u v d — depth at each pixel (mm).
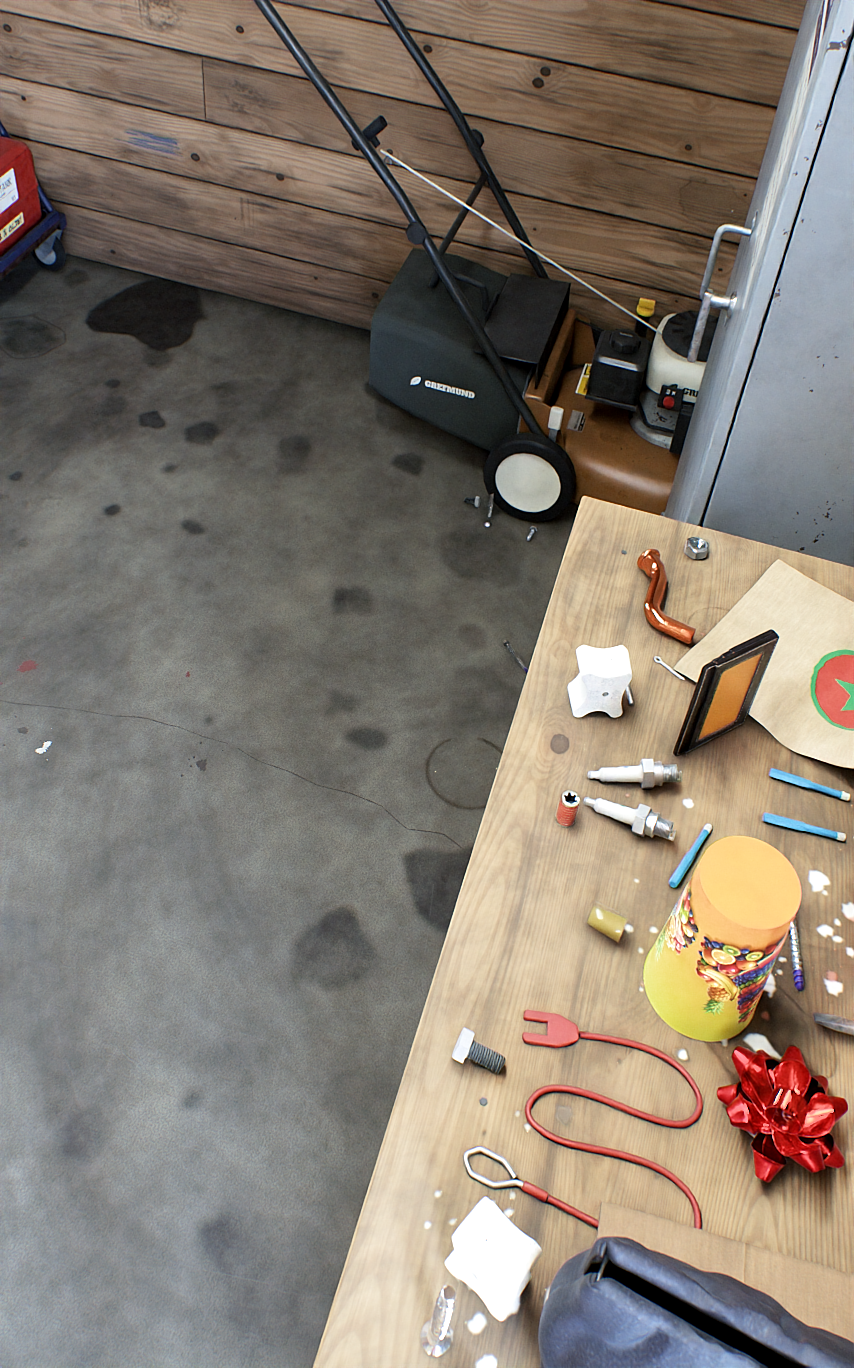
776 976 811
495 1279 618
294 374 2780
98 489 2439
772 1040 779
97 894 1804
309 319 2946
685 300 2630
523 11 2325
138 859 1852
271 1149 1570
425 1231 679
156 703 2068
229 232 2858
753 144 2365
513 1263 622
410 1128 718
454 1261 649
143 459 2518
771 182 1248
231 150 2711
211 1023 1681
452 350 2355
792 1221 701
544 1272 670
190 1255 1474
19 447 2508
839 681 1007
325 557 2361
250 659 2158
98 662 2120
